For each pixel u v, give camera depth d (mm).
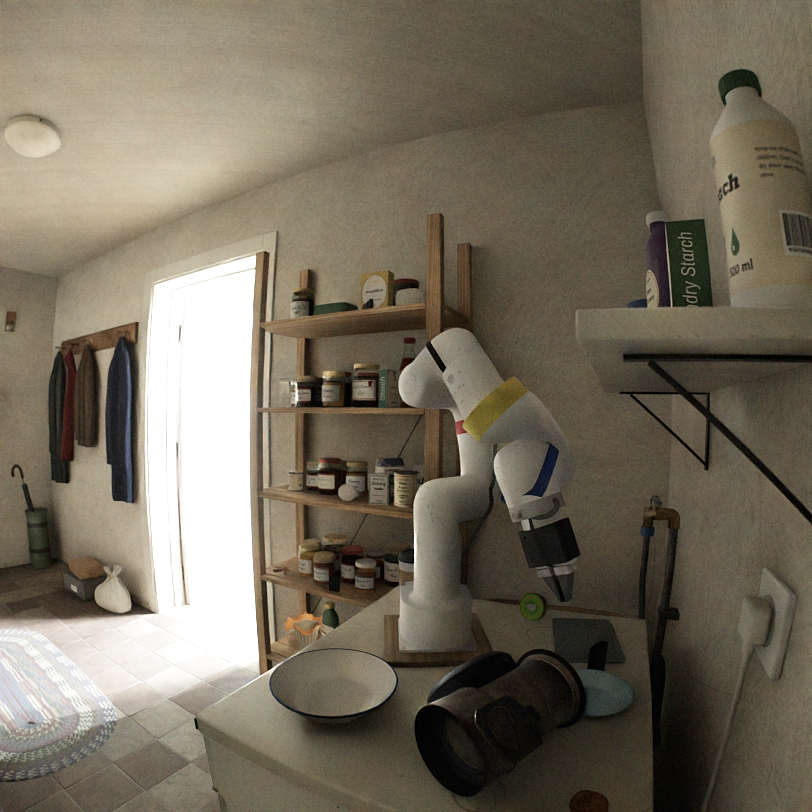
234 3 911
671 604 1001
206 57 1113
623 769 402
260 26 1013
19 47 869
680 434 1091
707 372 413
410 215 1684
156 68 1121
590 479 1404
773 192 224
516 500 592
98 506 2755
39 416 3059
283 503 1964
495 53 1146
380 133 1627
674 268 430
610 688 561
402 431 1703
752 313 224
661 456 1304
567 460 618
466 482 763
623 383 603
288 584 1549
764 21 257
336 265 1836
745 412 501
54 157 1501
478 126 1554
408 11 987
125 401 2397
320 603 1882
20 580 2561
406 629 721
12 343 2822
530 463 587
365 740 482
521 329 1503
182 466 2615
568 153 1409
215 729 481
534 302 1481
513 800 376
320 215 1877
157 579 2457
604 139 1350
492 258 1544
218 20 965
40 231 2215
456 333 695
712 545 643
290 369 1941
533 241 1477
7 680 1458
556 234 1441
